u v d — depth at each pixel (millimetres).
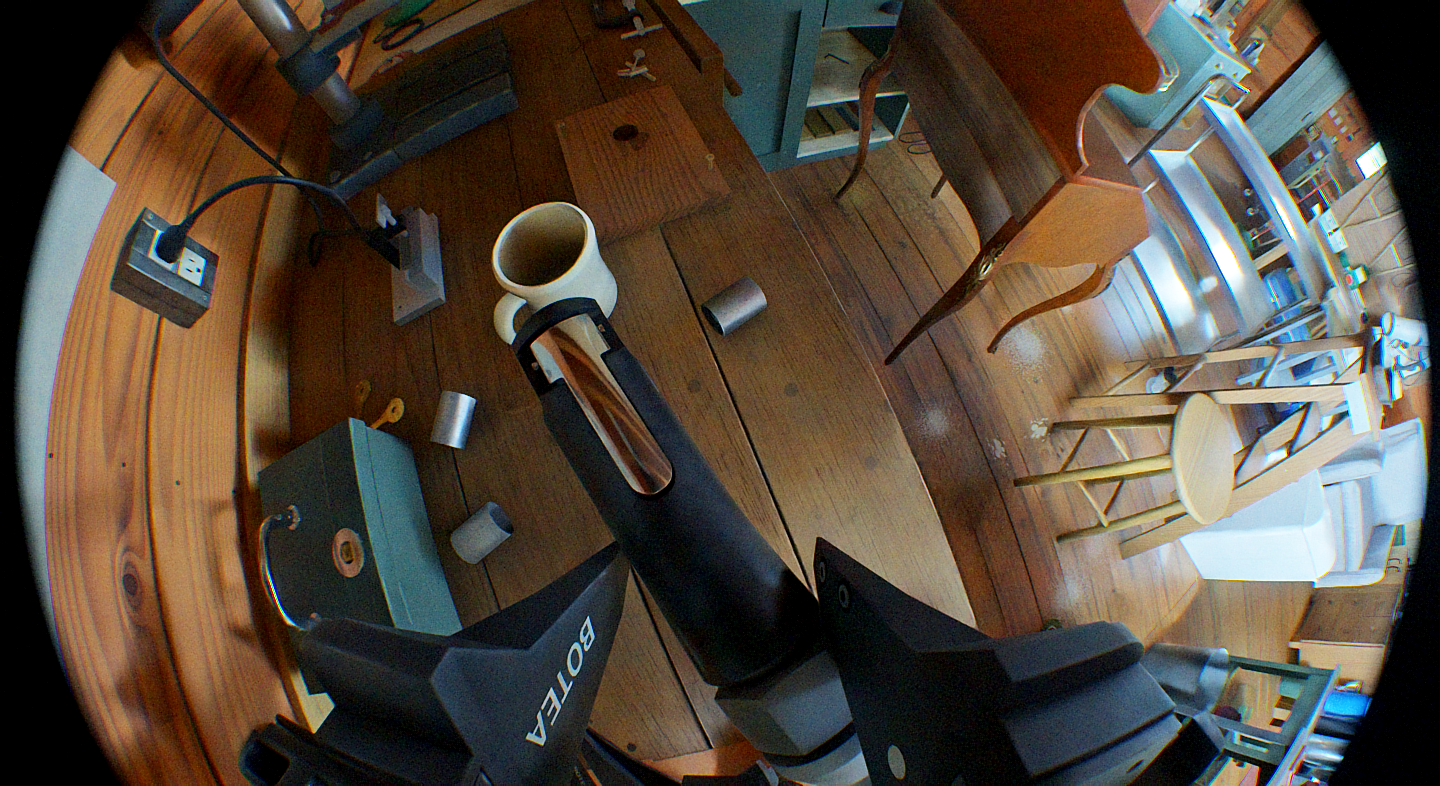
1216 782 812
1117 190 475
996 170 624
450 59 436
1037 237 630
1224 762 644
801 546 334
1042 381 1305
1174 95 1286
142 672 88
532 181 413
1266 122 1301
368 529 250
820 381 363
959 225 1439
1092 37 312
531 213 300
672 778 192
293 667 239
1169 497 1204
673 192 387
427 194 415
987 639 64
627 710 303
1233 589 1088
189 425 217
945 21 587
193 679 135
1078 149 429
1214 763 672
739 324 356
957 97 655
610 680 309
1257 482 579
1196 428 638
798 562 332
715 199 391
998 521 1204
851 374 365
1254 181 561
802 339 371
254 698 188
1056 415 1279
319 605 234
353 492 255
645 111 412
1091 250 673
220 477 245
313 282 393
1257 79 1230
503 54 431
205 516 214
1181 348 1129
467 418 337
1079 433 1265
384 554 257
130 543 120
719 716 303
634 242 392
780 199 404
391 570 258
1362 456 648
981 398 1291
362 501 254
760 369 365
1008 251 679
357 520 250
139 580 119
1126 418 919
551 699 70
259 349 321
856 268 1387
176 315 202
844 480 345
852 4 794
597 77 453
